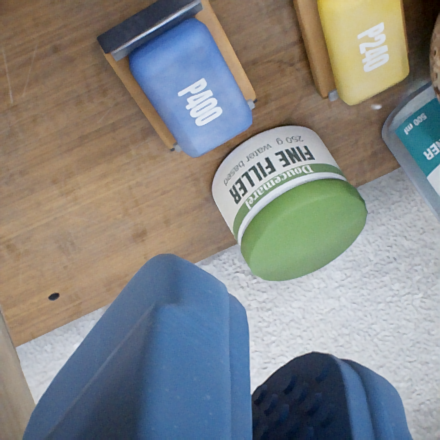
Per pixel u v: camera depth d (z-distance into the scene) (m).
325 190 0.713
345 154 0.809
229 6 0.642
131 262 0.799
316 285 0.843
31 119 0.644
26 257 0.742
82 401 0.123
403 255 0.845
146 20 0.611
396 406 0.135
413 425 0.775
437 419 0.775
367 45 0.666
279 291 0.844
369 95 0.706
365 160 0.827
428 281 0.831
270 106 0.729
